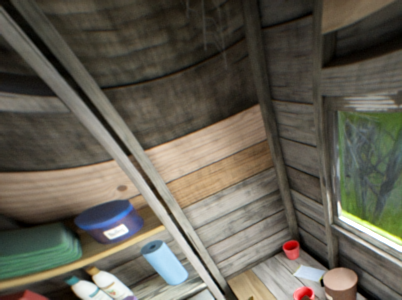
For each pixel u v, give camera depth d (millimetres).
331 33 769
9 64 919
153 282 1354
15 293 1116
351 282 1175
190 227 1308
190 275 1318
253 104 1157
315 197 1270
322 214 1298
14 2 863
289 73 979
